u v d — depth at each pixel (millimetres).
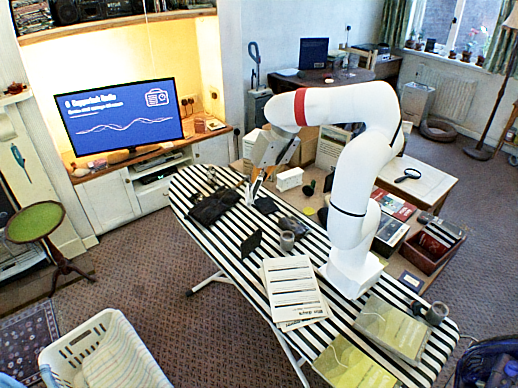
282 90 3024
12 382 994
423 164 1479
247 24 2442
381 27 3541
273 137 758
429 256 977
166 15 1695
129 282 1737
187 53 2238
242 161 1501
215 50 2078
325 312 753
